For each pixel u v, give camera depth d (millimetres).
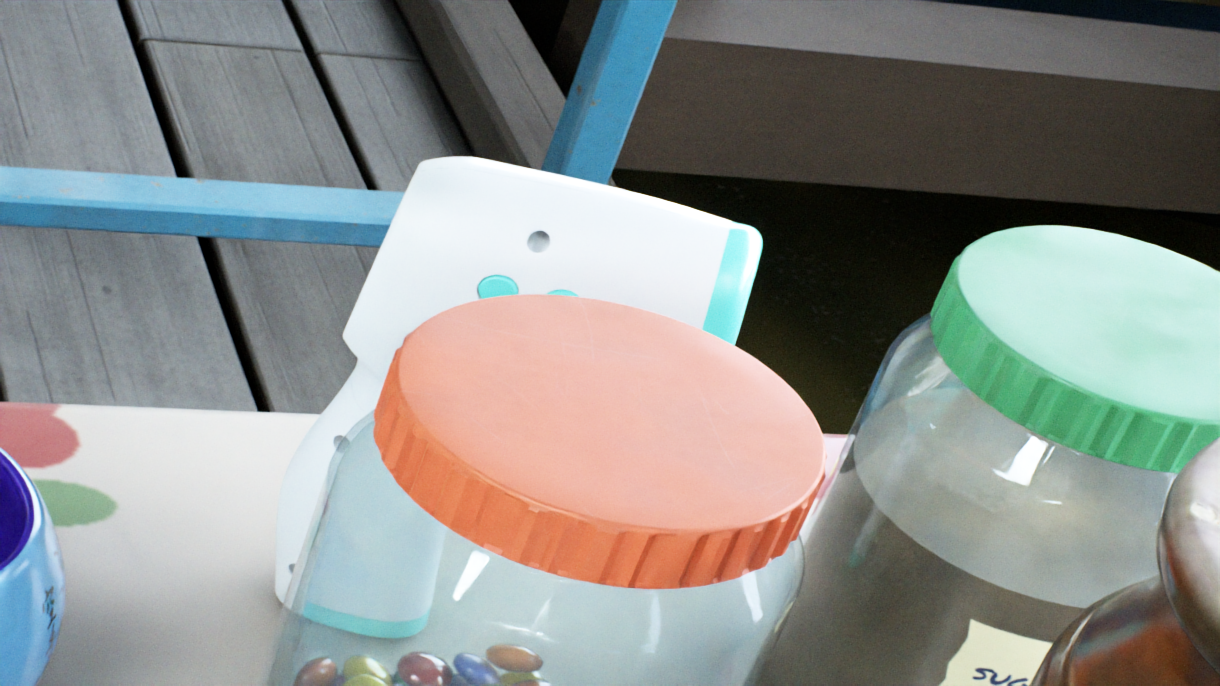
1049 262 746
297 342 2274
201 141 2504
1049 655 596
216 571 795
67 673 743
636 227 706
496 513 605
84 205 2161
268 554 808
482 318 654
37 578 684
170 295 2289
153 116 2523
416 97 2671
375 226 2247
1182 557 548
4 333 2186
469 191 706
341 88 2650
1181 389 707
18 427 828
